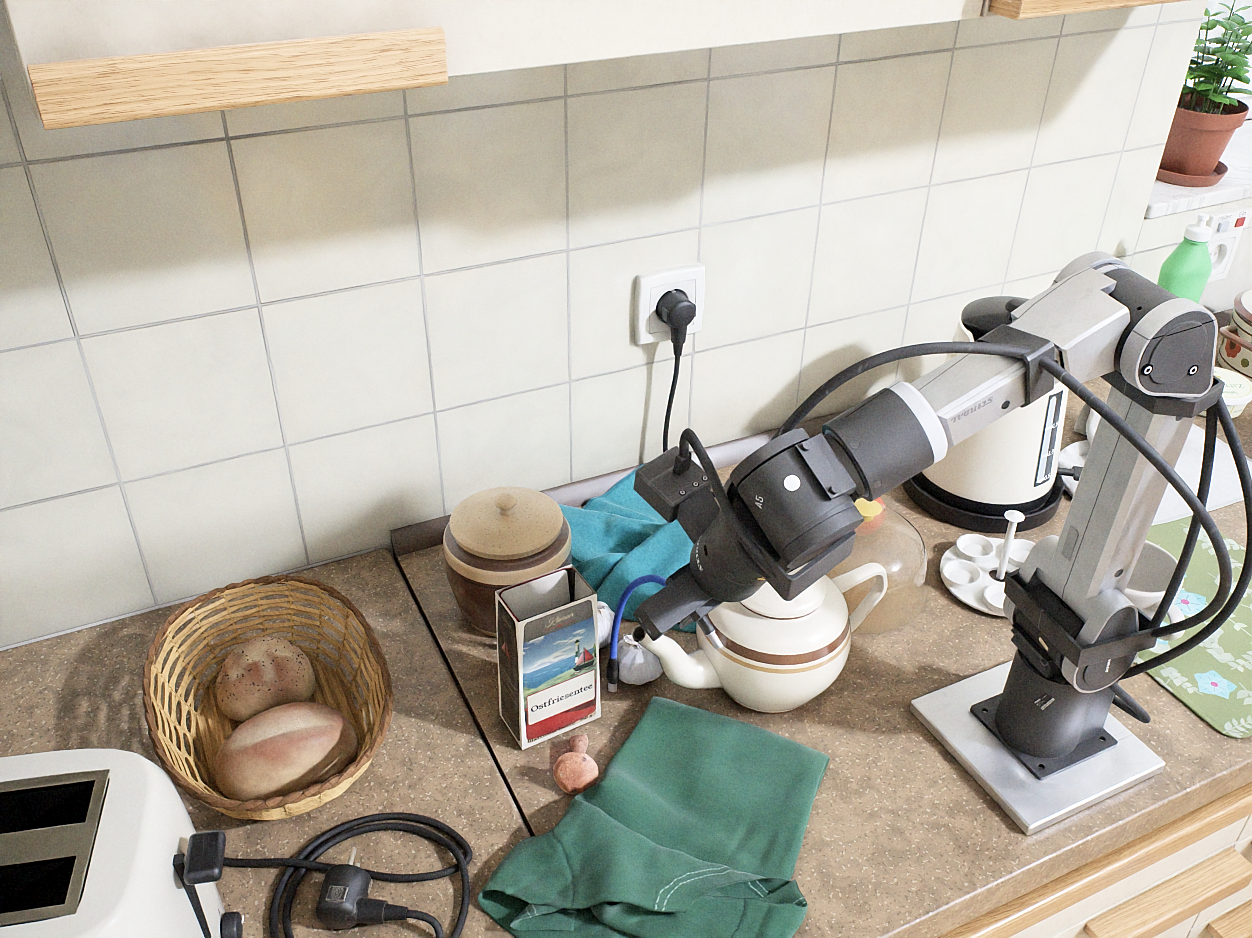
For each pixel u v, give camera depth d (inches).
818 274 49.81
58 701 39.36
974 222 52.43
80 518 40.23
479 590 40.44
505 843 34.81
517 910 32.79
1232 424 29.72
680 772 36.75
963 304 55.05
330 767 35.98
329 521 45.08
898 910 33.12
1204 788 37.50
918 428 26.93
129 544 41.64
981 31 46.78
